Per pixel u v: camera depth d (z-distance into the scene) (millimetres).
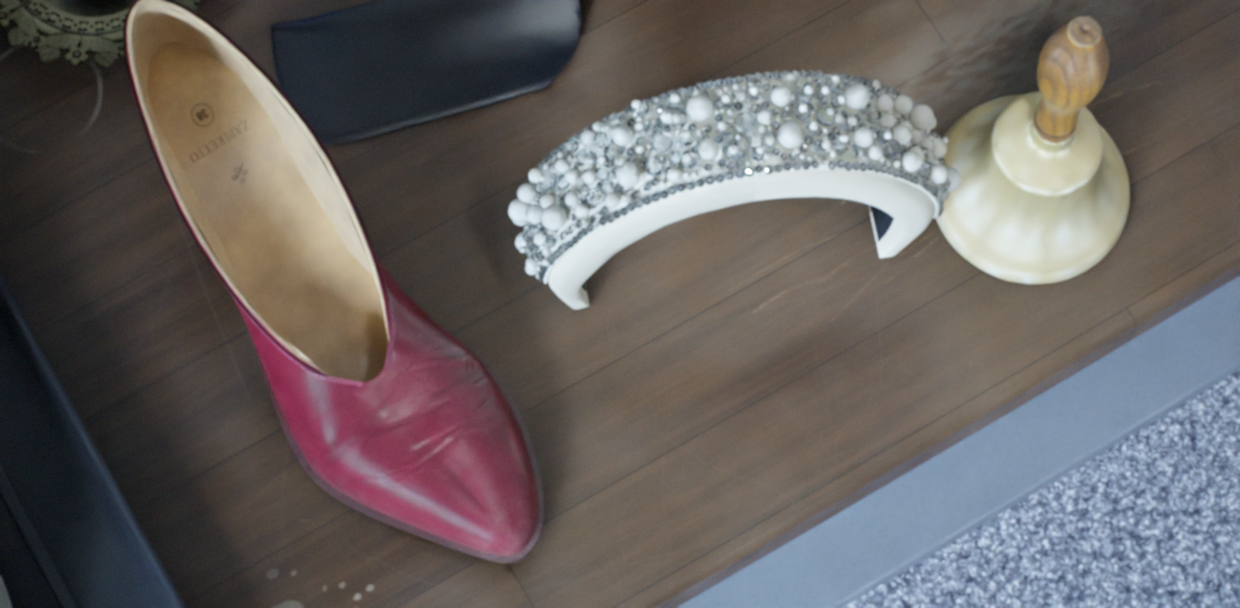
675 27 1248
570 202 1115
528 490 1164
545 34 1240
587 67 1242
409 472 1156
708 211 1222
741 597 1551
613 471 1185
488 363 1199
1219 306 1606
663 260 1214
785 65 1243
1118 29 1251
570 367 1199
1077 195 1179
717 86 1096
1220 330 1602
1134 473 1646
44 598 1160
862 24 1250
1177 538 1634
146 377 1195
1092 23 1077
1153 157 1232
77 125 1231
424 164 1227
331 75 1235
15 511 1169
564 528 1178
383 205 1221
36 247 1213
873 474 1187
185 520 1177
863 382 1199
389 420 1158
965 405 1196
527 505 1162
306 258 1171
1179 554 1631
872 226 1220
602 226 1109
